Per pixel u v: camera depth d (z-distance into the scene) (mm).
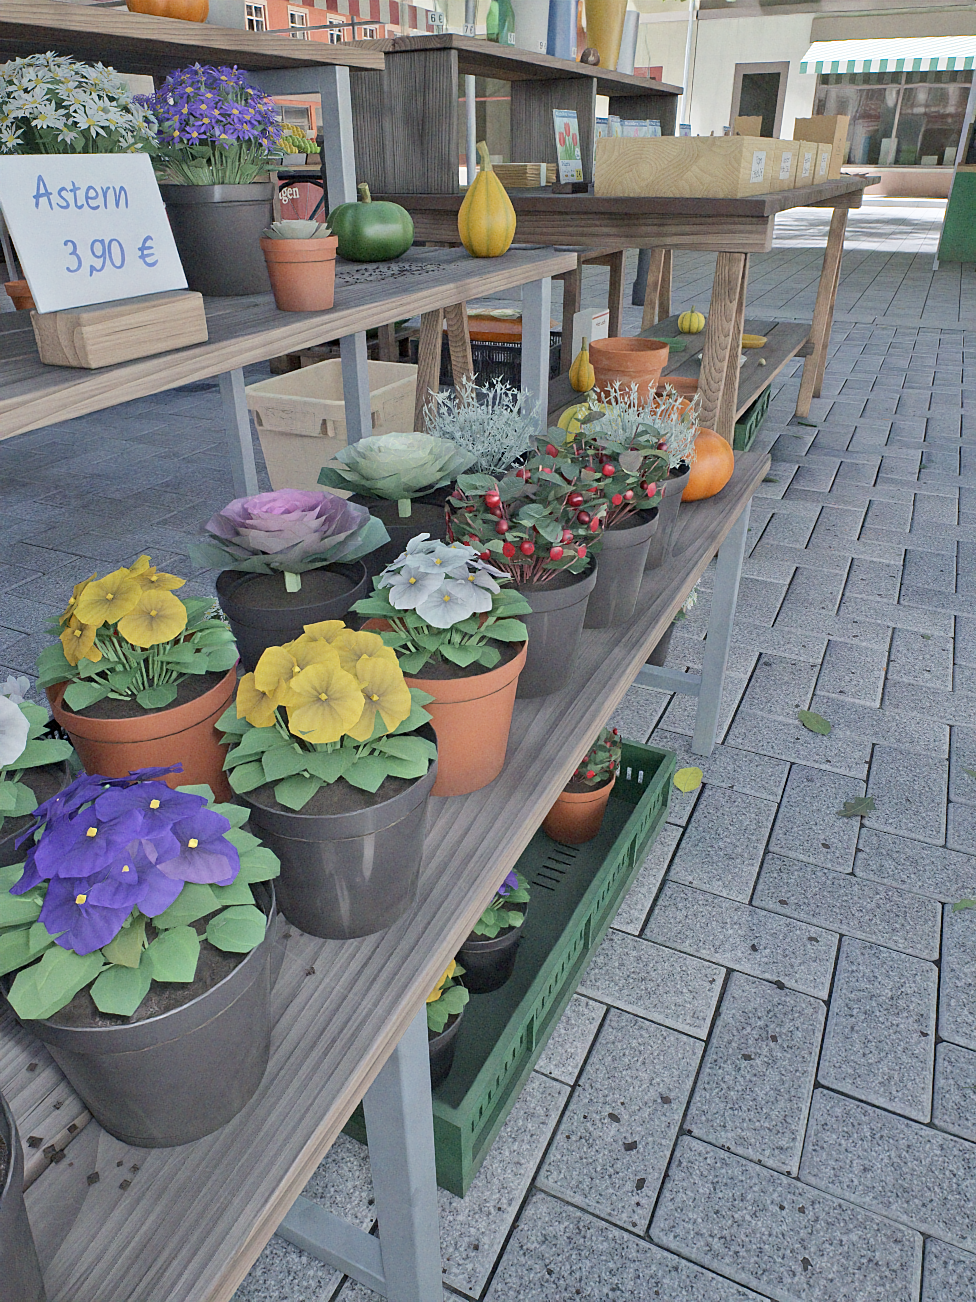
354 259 1114
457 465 773
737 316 1657
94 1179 358
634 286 5406
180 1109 354
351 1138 835
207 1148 371
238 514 620
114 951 311
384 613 526
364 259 1110
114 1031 310
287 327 701
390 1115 494
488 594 528
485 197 1117
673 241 1587
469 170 5558
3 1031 421
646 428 733
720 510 1031
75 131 647
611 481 713
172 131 771
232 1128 379
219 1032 343
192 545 613
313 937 473
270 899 378
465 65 1711
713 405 1629
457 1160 757
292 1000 437
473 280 961
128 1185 356
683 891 1115
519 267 1058
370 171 1594
